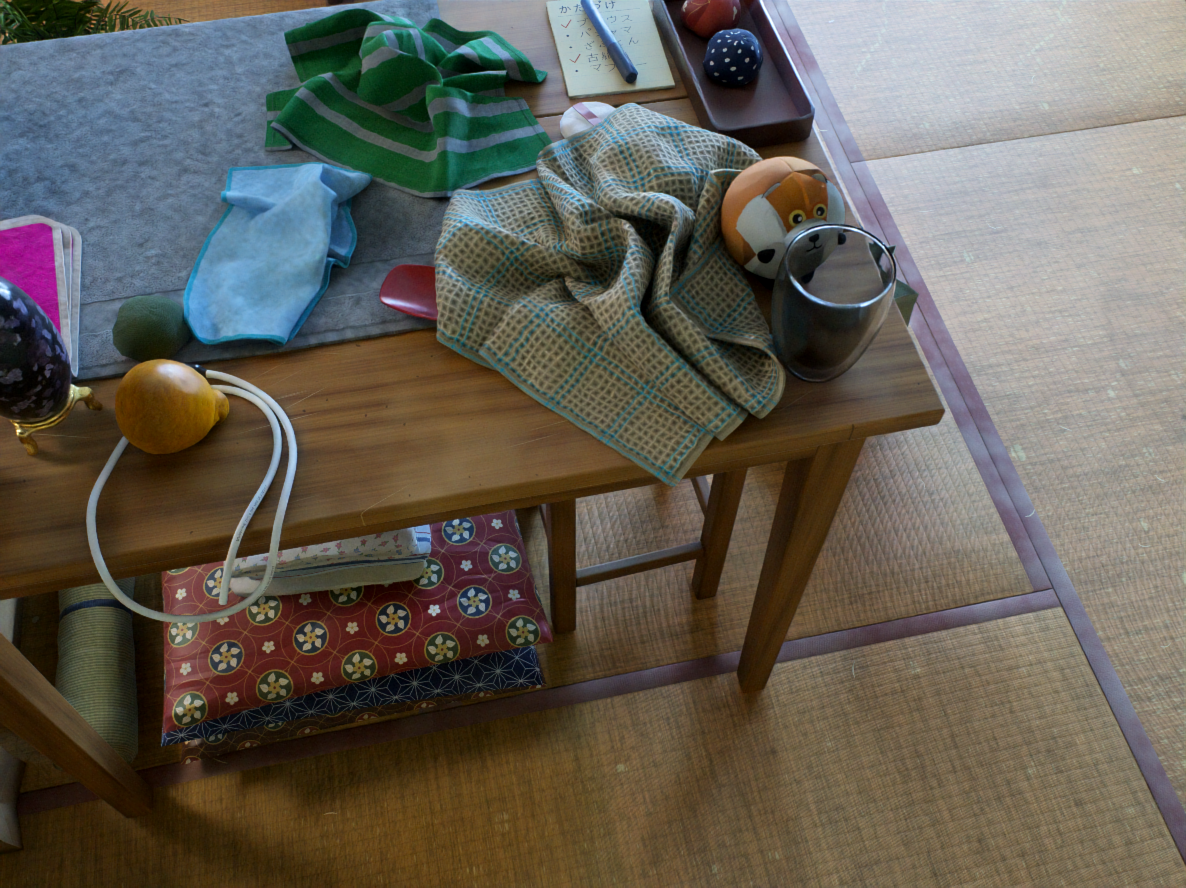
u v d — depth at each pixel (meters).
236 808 1.391
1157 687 1.493
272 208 0.943
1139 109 2.119
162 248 0.957
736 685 1.486
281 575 1.329
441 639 1.342
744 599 1.555
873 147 2.053
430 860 1.360
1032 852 1.375
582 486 0.859
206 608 1.351
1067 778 1.425
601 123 1.009
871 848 1.375
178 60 1.090
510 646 1.355
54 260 0.936
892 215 1.960
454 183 1.000
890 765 1.431
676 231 0.877
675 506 1.635
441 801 1.399
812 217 0.880
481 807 1.395
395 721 1.453
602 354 0.888
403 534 1.312
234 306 0.906
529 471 0.844
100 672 1.399
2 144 1.023
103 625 1.435
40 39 1.942
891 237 1.930
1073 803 1.408
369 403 0.877
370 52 0.990
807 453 0.962
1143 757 1.440
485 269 0.920
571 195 0.922
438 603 1.360
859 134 2.071
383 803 1.396
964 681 1.494
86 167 1.008
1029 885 1.353
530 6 1.150
